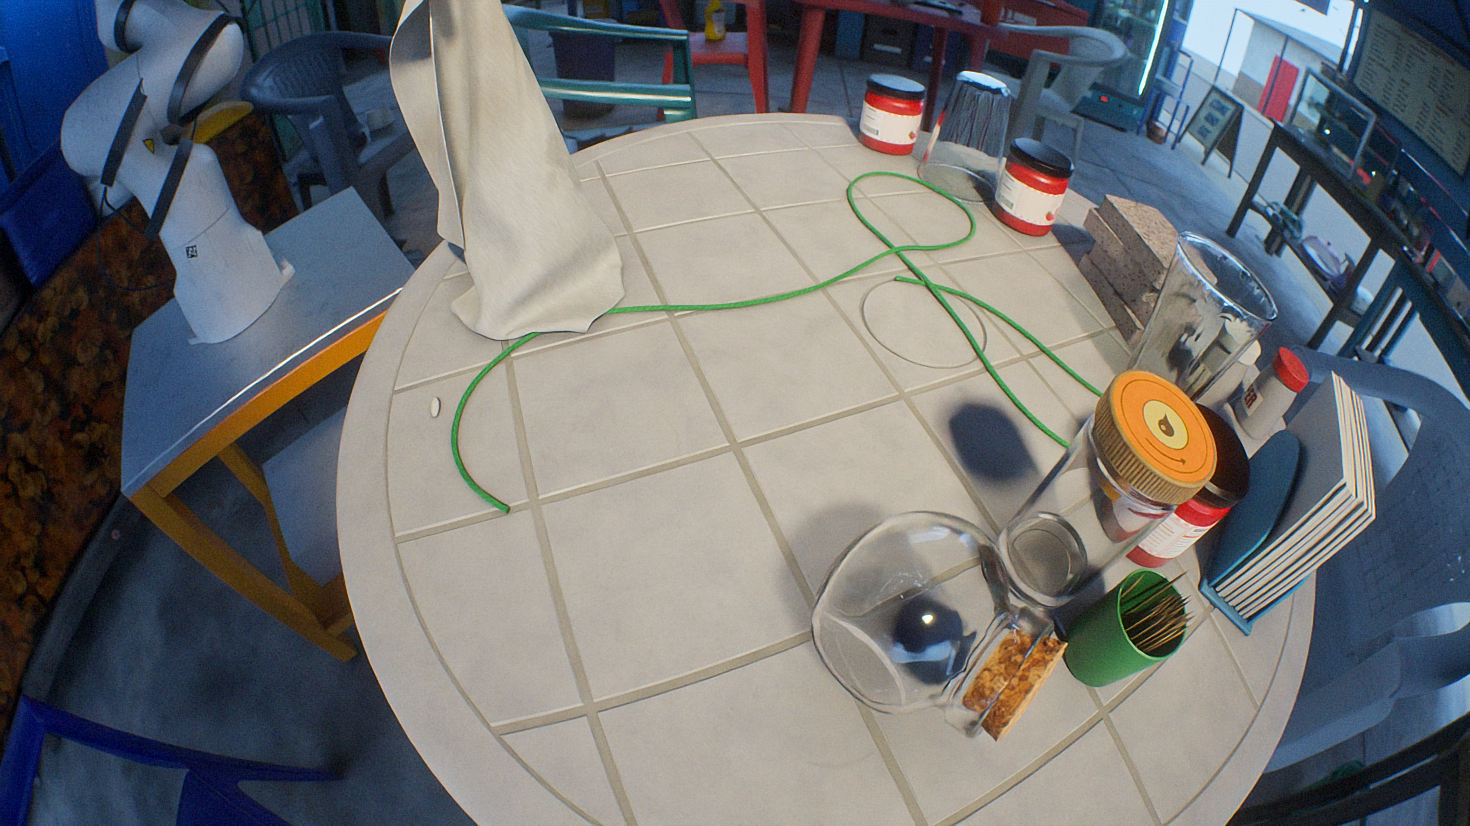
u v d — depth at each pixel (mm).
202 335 496
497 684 219
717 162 529
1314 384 1447
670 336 362
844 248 435
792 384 339
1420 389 378
